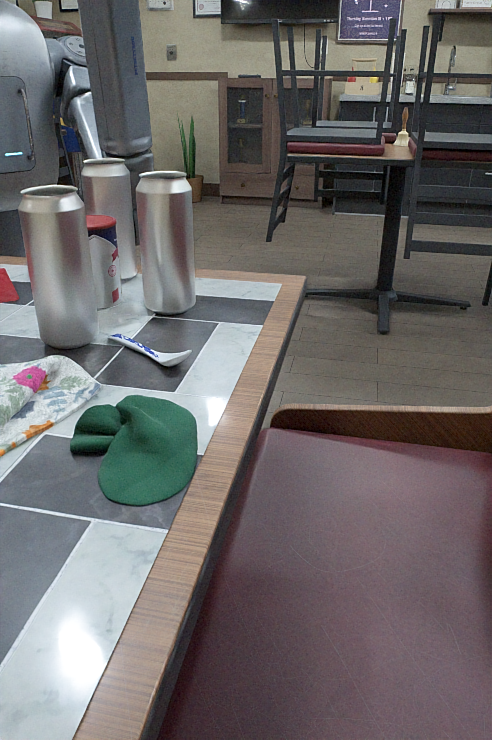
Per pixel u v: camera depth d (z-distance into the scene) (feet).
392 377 7.070
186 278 2.290
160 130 16.984
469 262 11.482
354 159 7.116
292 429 3.316
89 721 0.873
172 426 1.523
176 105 16.565
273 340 2.150
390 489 2.763
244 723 1.750
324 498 2.703
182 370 1.917
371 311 9.044
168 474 1.402
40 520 1.267
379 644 2.001
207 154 17.021
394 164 7.045
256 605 2.151
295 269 10.972
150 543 1.208
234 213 15.390
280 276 2.832
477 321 8.704
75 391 1.719
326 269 10.985
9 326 2.244
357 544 2.436
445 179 14.278
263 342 2.133
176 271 2.249
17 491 1.355
